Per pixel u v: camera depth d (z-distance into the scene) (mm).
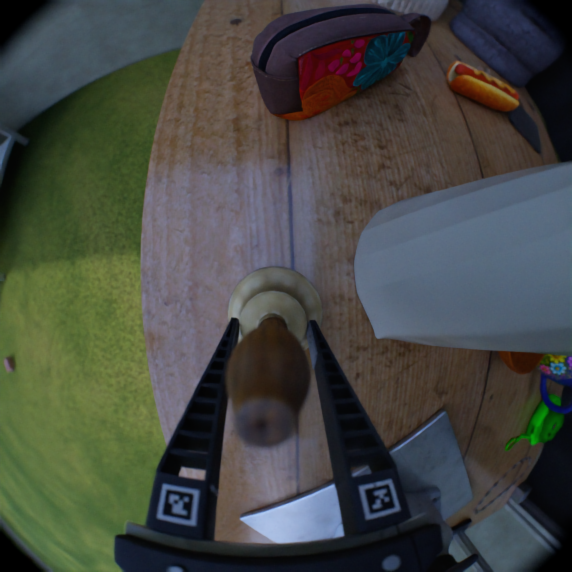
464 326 94
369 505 53
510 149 203
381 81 195
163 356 196
